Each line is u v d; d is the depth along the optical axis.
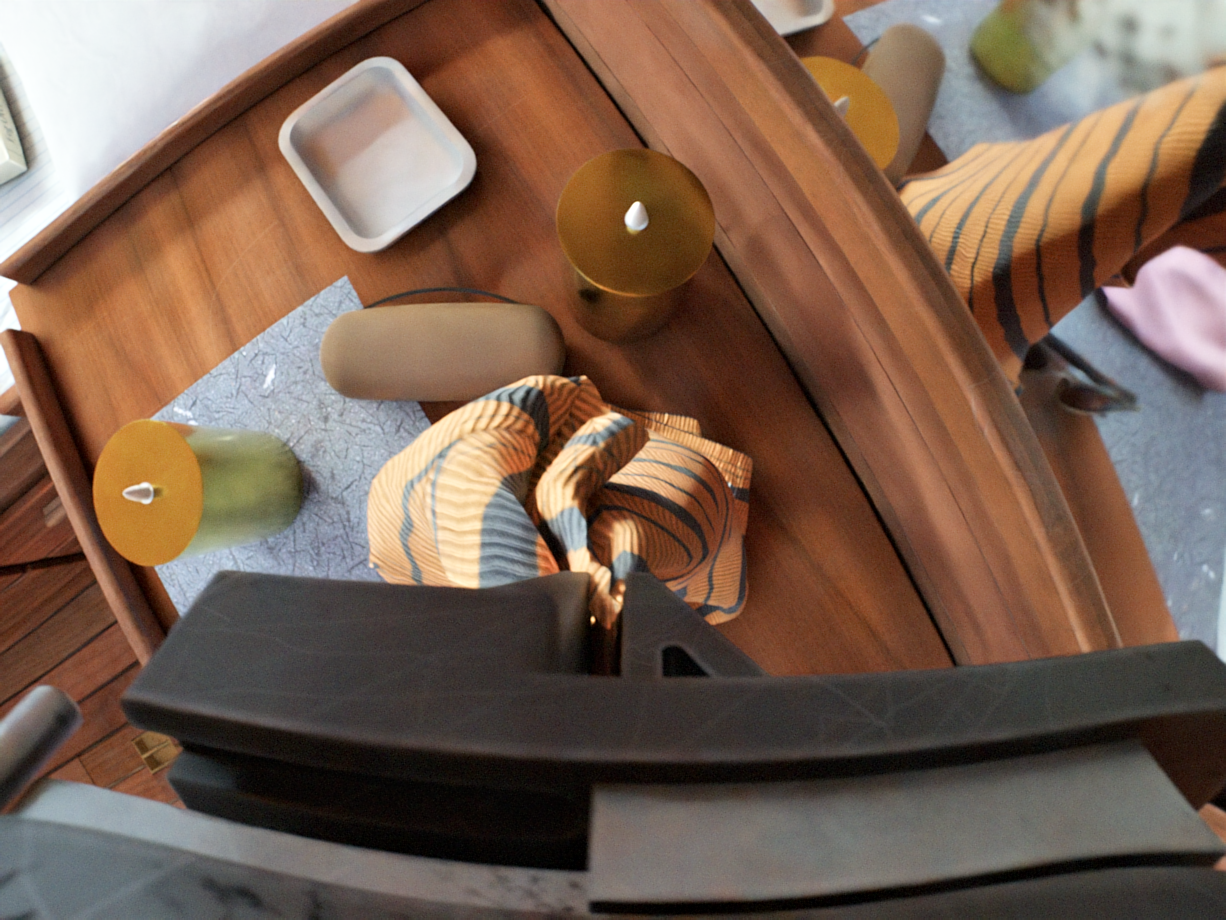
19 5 0.460
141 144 0.492
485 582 0.109
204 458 0.293
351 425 0.413
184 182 0.413
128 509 0.283
